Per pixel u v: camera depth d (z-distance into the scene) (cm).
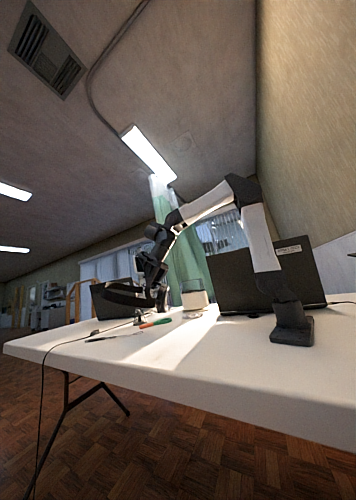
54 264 742.7
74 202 333.9
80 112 176.4
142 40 132.8
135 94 168.3
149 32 129.3
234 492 63.4
